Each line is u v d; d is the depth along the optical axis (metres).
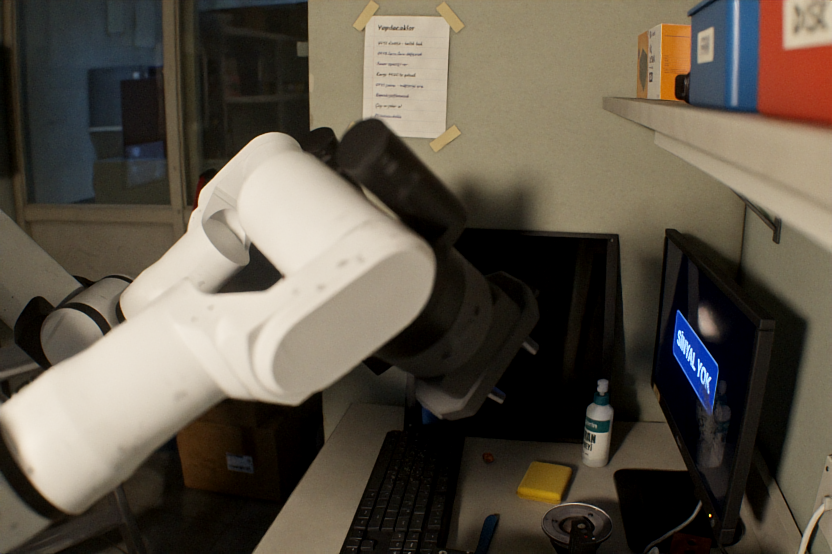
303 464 2.601
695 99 0.477
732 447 0.685
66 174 3.223
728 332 0.728
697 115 0.344
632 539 0.853
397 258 0.340
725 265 1.138
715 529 0.705
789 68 0.264
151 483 2.449
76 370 0.320
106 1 3.398
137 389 0.318
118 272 2.853
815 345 0.765
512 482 1.027
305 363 0.336
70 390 0.311
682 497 0.941
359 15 1.155
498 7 1.108
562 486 0.976
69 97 3.191
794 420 0.814
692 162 0.474
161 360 0.324
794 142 0.194
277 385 0.331
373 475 1.031
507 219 1.194
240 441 2.326
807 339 0.794
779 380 0.891
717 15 0.390
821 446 0.713
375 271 0.335
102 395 0.313
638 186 1.136
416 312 0.371
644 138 1.115
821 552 0.664
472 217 1.205
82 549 2.014
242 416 2.304
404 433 1.148
